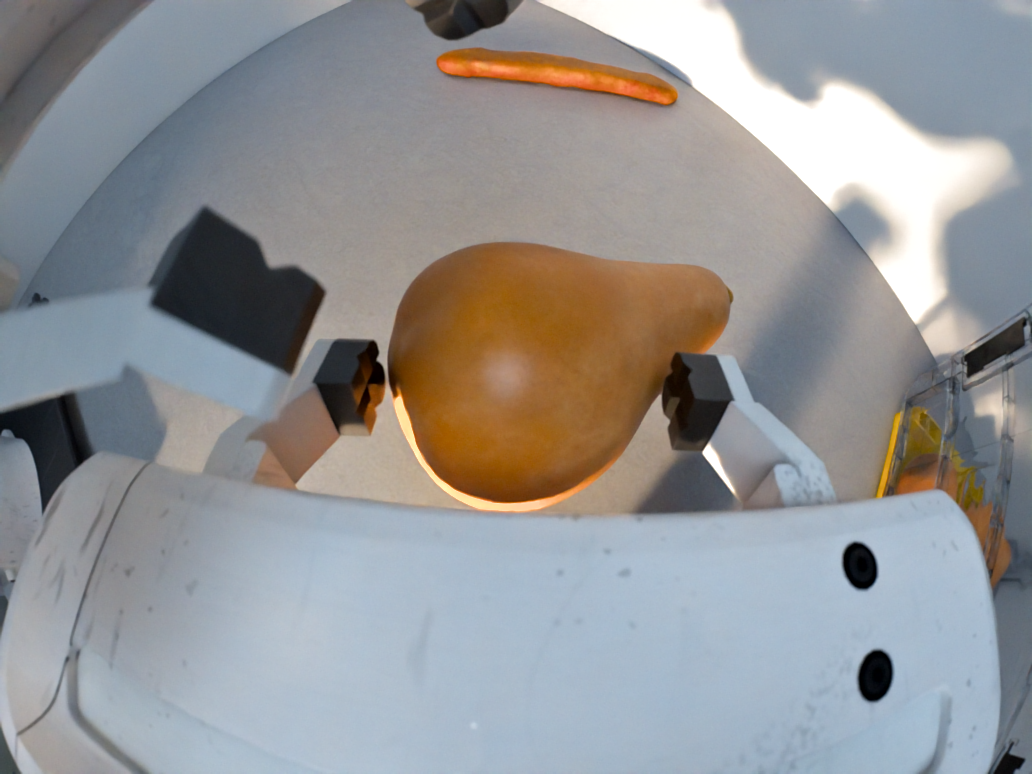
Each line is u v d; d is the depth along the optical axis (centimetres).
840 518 5.1
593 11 34.9
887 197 25.9
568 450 7.7
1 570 12.8
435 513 5.4
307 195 29.9
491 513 5.5
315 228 29.3
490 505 8.8
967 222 18.6
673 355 10.1
